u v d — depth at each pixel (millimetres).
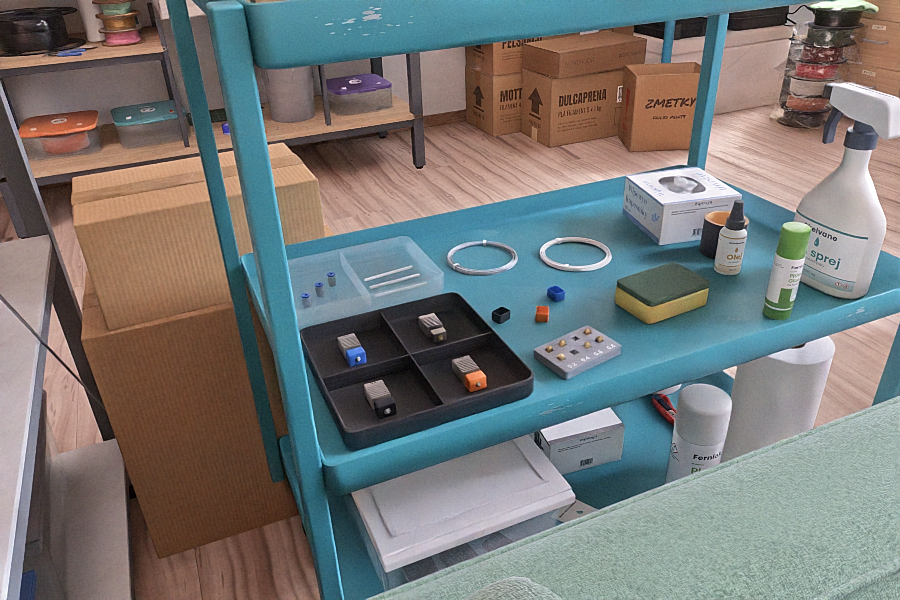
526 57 2923
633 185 1055
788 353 920
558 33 496
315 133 2554
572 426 1060
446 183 2639
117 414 1031
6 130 990
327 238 988
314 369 733
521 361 730
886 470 476
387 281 943
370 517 800
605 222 1079
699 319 832
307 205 1016
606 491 1033
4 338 817
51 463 1220
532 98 2979
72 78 2630
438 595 406
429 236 1051
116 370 999
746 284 899
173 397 1053
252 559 1175
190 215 950
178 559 1181
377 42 447
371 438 655
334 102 2868
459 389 728
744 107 3310
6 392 726
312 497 605
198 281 997
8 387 734
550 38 3002
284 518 1245
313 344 811
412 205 2468
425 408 704
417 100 2651
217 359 1052
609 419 1070
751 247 987
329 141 3114
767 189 2466
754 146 2861
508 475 848
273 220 479
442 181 2659
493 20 471
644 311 821
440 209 2427
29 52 2237
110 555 1043
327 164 2877
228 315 1026
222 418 1102
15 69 2135
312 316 872
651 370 699
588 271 945
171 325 1000
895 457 486
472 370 732
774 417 949
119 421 1037
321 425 692
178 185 1002
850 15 2765
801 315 831
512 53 2965
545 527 980
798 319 759
